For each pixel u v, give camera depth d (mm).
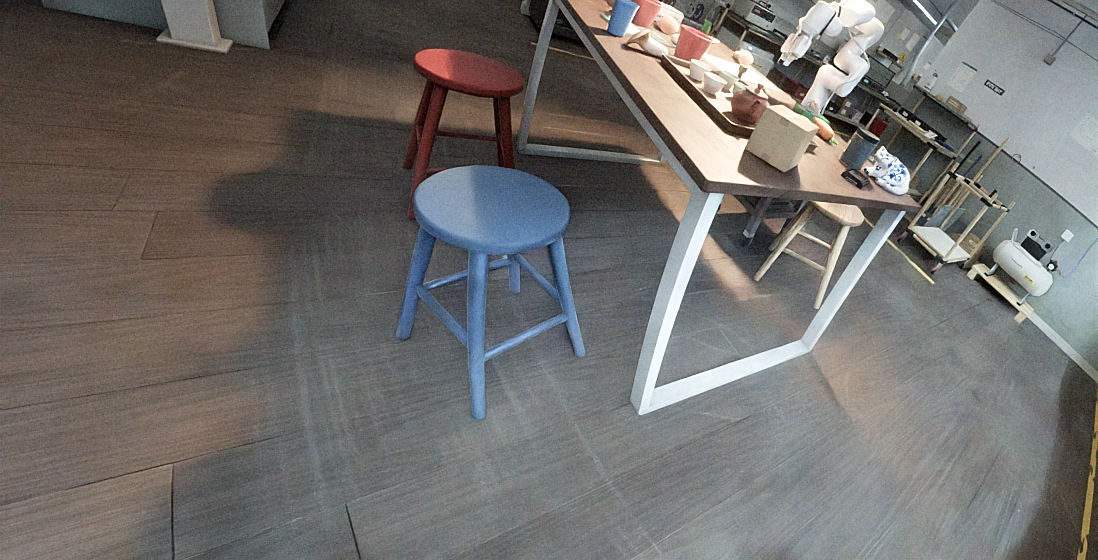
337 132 617
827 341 1647
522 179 605
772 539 864
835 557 929
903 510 1200
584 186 1295
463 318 666
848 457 1241
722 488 884
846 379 1540
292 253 425
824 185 863
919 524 1190
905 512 1198
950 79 3719
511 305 787
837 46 4759
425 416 493
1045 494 1734
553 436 673
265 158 446
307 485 299
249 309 332
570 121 1507
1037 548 1406
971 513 1367
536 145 1201
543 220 585
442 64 616
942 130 3846
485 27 1509
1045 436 2181
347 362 427
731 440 1010
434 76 581
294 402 334
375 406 432
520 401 664
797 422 1219
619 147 1646
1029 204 3633
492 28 1553
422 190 421
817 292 1882
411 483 414
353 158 624
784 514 941
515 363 708
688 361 1106
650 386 830
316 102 601
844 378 1537
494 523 480
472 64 699
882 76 5106
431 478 444
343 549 294
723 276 1513
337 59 717
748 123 863
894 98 5978
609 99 1912
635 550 635
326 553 277
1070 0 3094
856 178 1007
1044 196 3565
